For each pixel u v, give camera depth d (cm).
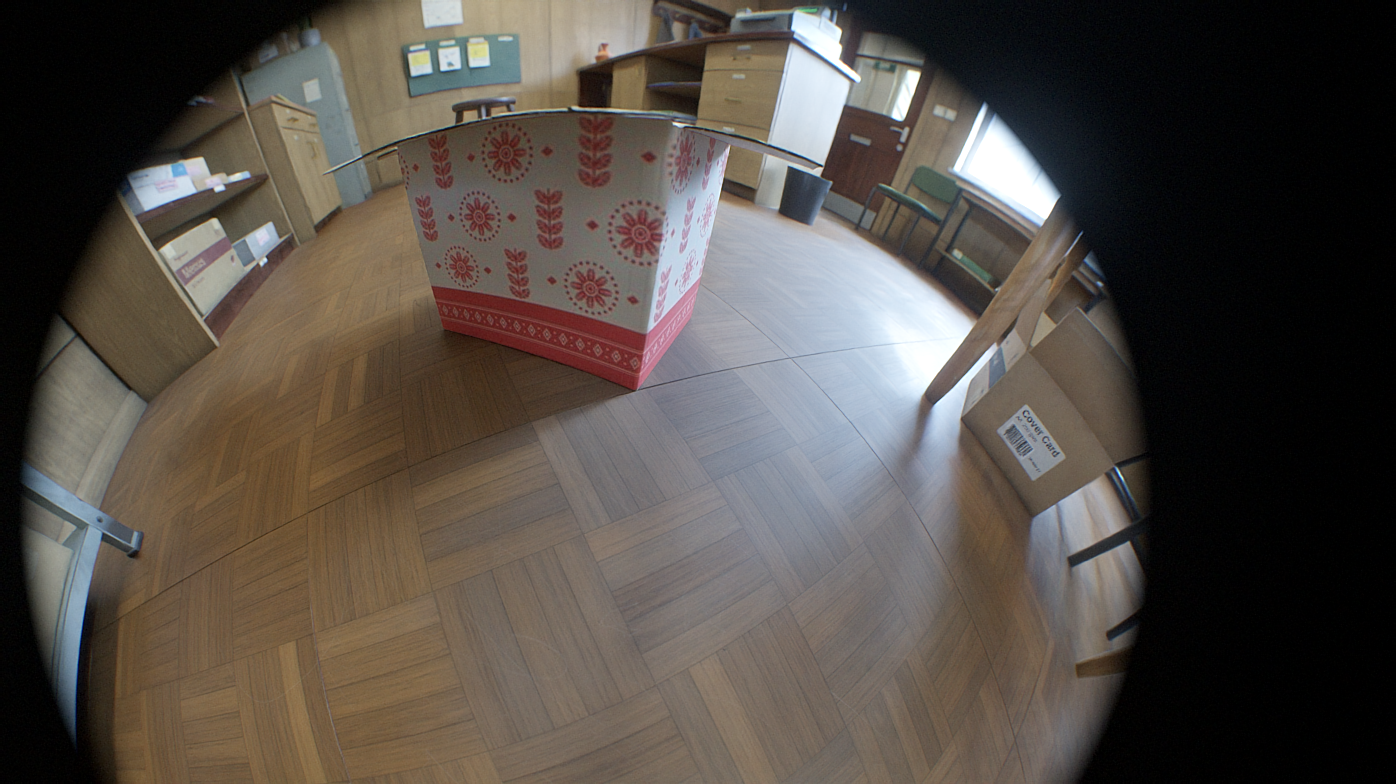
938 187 83.8
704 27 93.1
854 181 146.6
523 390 33.3
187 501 26.2
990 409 31.0
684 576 24.4
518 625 22.5
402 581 23.6
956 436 35.1
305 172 75.0
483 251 26.1
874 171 124.6
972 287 109.5
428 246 27.8
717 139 16.4
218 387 38.7
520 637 22.1
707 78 75.4
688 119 117.0
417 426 31.0
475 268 28.4
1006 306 18.2
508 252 25.2
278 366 39.1
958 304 102.3
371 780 15.8
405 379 34.7
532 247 23.9
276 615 21.1
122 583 18.7
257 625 20.3
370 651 20.7
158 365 37.7
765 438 31.1
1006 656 17.7
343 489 27.4
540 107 158.8
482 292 31.0
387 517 26.2
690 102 119.7
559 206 19.5
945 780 13.1
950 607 21.7
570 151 15.1
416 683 20.0
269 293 62.1
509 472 28.5
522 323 32.6
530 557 24.9
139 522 23.9
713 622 22.7
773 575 24.3
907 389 39.4
